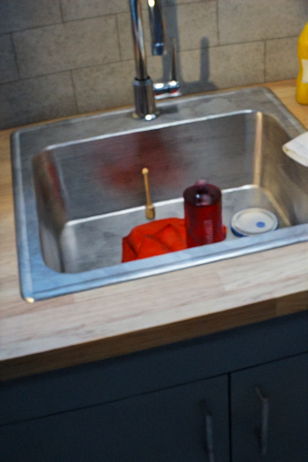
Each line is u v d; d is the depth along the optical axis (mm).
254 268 832
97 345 752
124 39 1138
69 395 859
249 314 795
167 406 938
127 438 964
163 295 799
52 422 887
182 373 896
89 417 903
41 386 831
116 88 1199
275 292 794
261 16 1185
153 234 1137
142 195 1228
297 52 1259
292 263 836
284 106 1188
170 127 1160
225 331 864
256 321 807
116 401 896
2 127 1178
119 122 1169
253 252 855
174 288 809
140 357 848
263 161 1237
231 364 915
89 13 1086
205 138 1195
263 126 1195
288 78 1293
